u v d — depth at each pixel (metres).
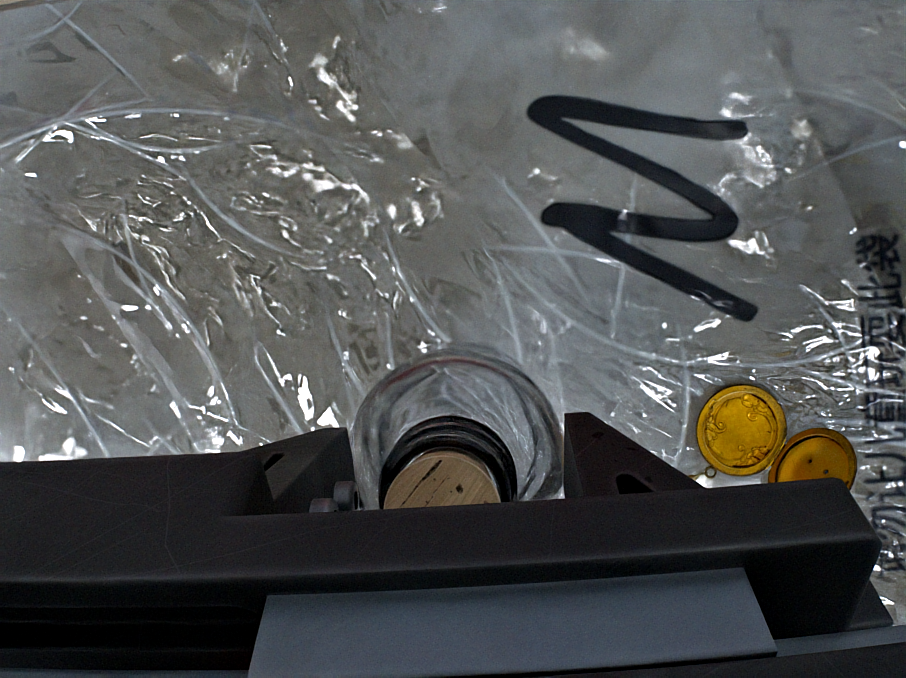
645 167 0.236
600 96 0.237
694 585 0.055
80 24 0.250
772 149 0.234
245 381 0.249
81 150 0.252
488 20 0.239
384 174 0.244
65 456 0.255
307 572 0.056
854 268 0.233
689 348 0.237
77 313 0.253
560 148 0.239
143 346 0.251
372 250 0.244
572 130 0.238
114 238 0.251
